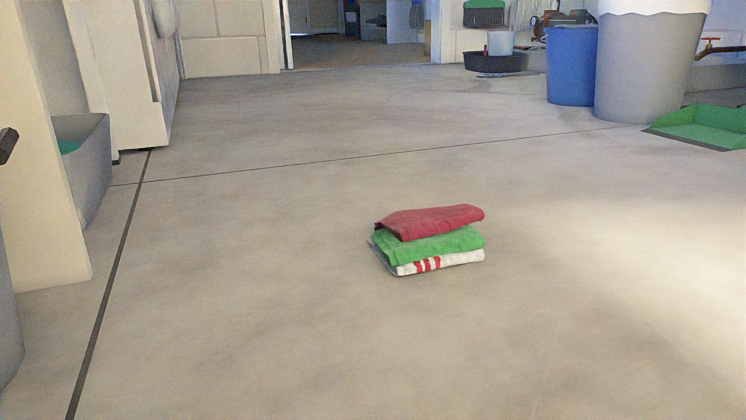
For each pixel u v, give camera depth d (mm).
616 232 741
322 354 490
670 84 1359
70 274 624
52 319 556
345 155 1171
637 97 1384
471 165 1075
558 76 1679
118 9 1099
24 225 587
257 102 1902
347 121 1536
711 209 817
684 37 1307
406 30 5170
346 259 677
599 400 425
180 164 1127
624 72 1378
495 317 543
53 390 450
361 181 988
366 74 2687
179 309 570
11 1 511
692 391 433
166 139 1226
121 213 853
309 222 800
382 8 5892
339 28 7969
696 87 1911
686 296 574
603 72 1438
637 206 836
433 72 2712
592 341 500
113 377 464
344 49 4555
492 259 669
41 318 558
